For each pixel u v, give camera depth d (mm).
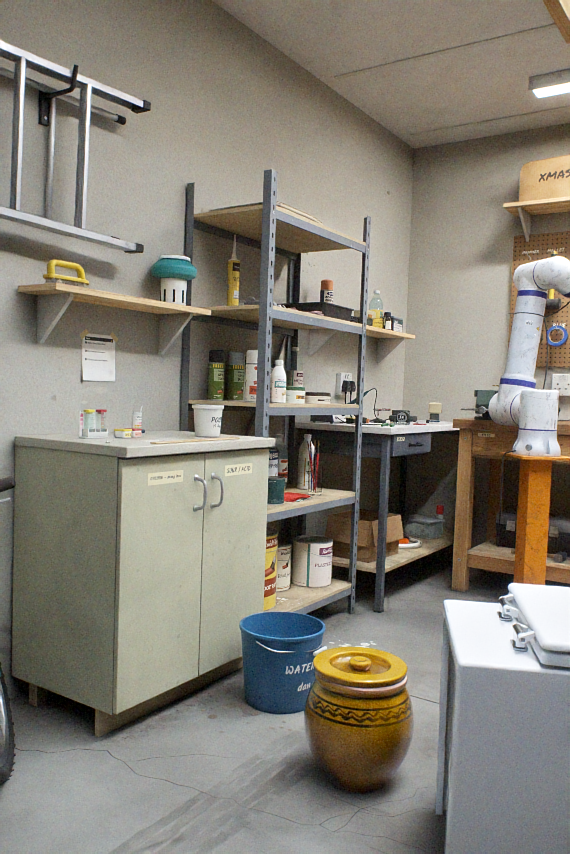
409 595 3685
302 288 3581
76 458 2099
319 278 3708
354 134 3914
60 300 2227
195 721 2203
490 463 4224
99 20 2440
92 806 1739
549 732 1381
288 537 3549
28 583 2237
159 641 2168
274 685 2259
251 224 2902
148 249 2695
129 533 2037
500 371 4285
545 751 1389
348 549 3561
